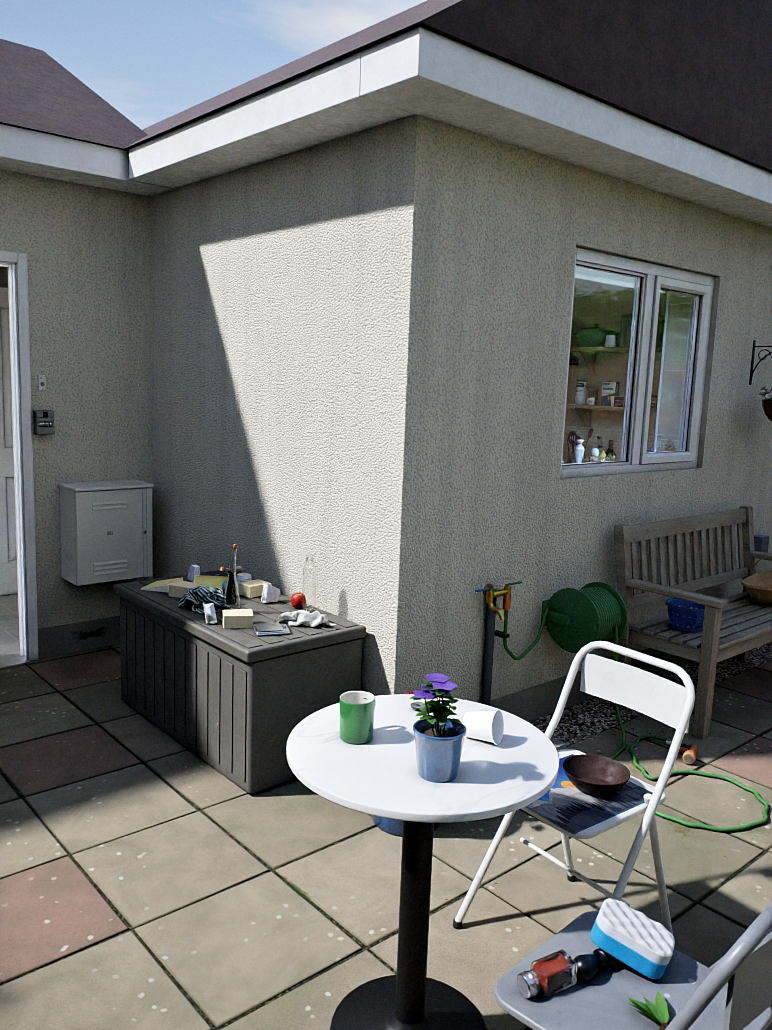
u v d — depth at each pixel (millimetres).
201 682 3231
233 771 3100
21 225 4043
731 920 2436
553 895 2517
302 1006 2036
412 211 2950
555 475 3693
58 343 4235
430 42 2533
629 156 3315
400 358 3053
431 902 2463
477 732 1861
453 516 3300
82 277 4267
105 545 4307
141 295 4484
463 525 3346
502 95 2763
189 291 4199
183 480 4396
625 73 3141
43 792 3014
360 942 2282
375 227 3104
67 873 2535
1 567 5517
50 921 2313
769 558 4641
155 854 2654
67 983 2082
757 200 3989
